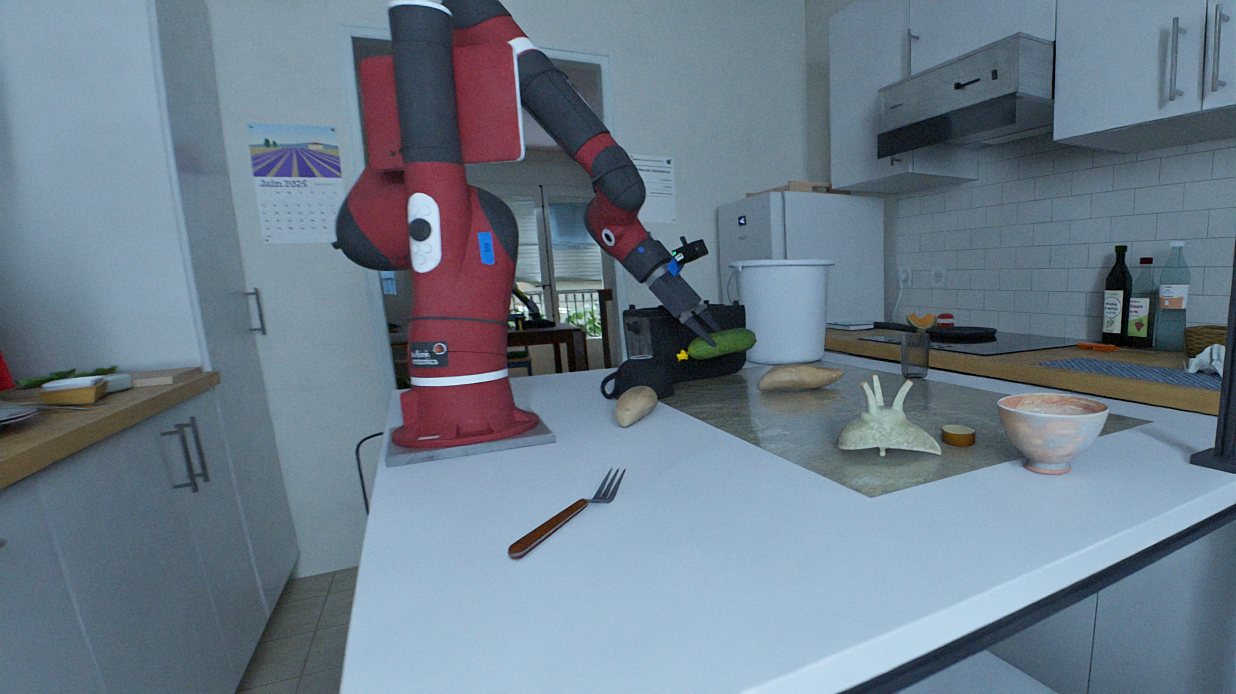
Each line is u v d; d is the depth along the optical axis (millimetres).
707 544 573
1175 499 659
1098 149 1734
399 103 834
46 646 833
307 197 2200
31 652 798
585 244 7040
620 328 2916
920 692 1355
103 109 1475
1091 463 792
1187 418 1022
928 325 2487
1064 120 1591
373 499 698
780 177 3219
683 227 2994
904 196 2665
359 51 3522
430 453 847
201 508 1504
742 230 2683
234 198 2083
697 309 1322
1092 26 1484
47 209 1447
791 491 712
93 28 1432
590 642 417
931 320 2496
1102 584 593
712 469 798
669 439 950
